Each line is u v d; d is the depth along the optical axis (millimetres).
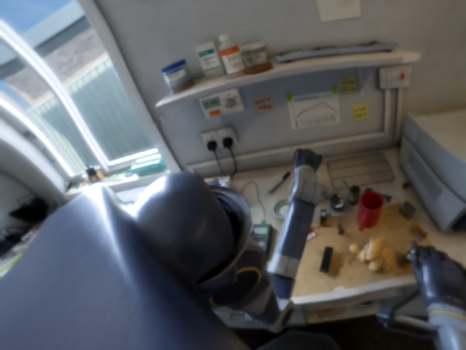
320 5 532
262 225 730
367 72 662
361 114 782
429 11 501
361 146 885
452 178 416
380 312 289
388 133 798
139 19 606
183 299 109
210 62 644
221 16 602
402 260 476
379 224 601
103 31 618
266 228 715
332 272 546
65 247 122
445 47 551
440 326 253
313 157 623
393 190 675
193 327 82
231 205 224
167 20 613
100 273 95
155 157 1101
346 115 800
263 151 953
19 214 1305
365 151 898
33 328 79
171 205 161
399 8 501
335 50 533
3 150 1164
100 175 1270
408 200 613
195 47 620
